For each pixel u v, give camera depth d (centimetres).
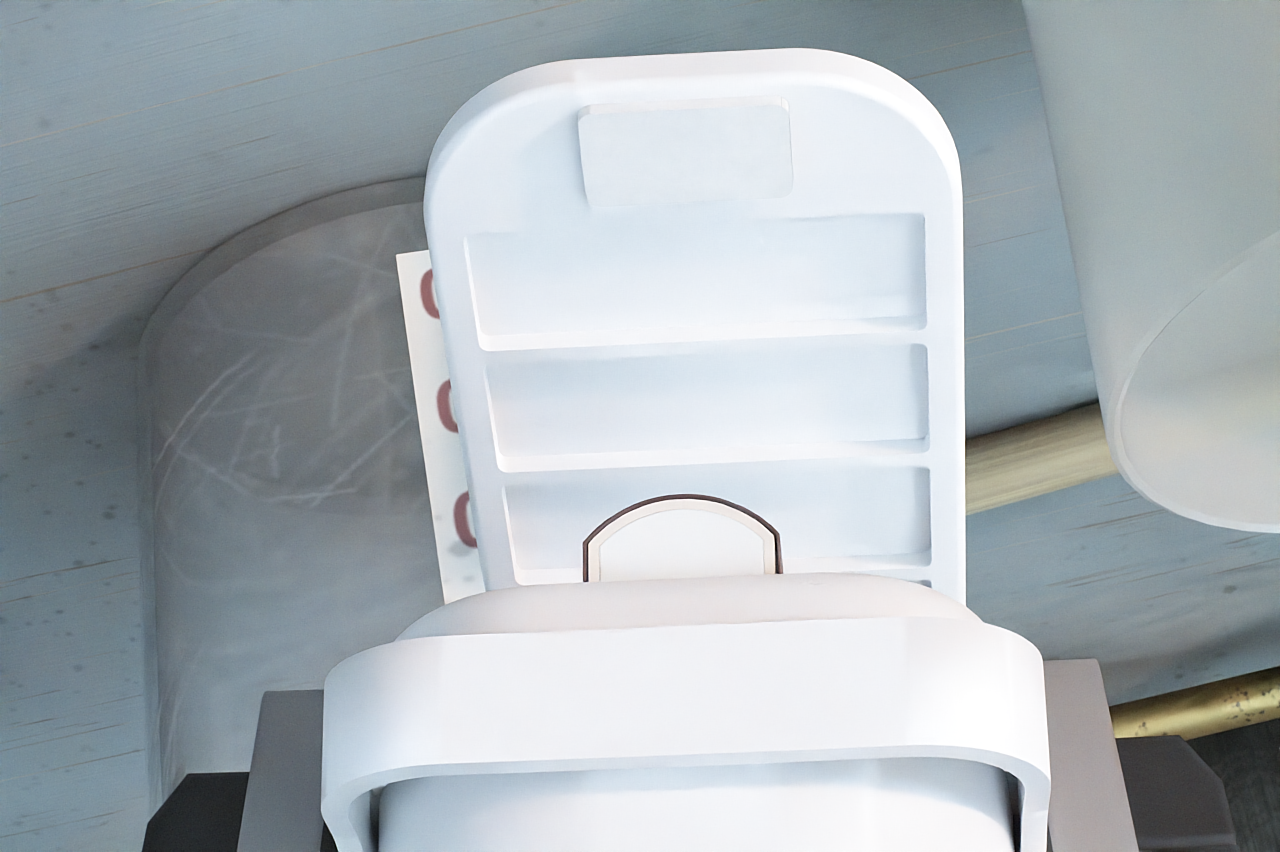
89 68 38.3
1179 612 56.2
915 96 20.6
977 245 44.9
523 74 20.6
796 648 16.4
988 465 49.0
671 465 22.8
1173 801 18.8
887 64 40.9
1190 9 40.9
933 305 21.6
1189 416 48.5
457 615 17.3
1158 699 56.4
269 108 39.6
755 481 23.1
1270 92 42.8
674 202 20.9
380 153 40.8
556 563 23.7
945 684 16.3
